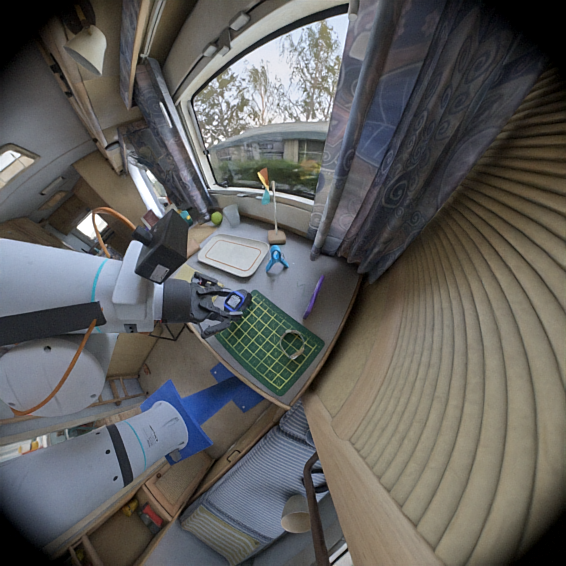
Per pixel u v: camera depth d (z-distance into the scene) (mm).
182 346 968
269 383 239
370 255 248
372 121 54
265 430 410
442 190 57
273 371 253
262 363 262
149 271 68
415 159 64
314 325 302
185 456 104
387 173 116
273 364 261
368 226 205
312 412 170
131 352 655
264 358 267
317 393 234
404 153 62
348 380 171
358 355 199
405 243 156
